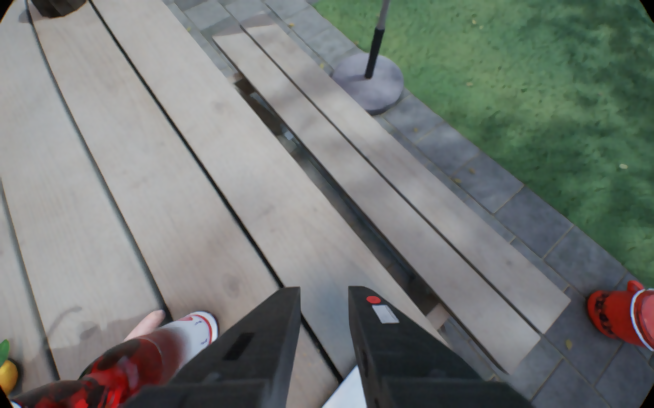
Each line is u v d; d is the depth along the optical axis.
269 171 0.344
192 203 0.326
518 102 1.288
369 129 0.726
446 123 1.265
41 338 0.272
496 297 0.552
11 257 0.302
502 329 0.529
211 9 1.610
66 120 0.379
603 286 0.968
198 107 0.387
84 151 0.360
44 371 0.257
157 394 0.050
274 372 0.063
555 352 0.887
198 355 0.071
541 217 1.074
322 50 1.472
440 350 0.072
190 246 0.305
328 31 1.532
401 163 0.681
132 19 0.465
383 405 0.053
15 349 0.264
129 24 0.459
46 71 0.419
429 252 0.588
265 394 0.051
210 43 1.496
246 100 0.904
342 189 0.664
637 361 0.872
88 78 0.410
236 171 0.344
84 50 0.434
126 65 0.420
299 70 0.817
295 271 0.292
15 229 0.315
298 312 0.114
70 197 0.331
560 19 1.536
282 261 0.297
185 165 0.348
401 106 1.311
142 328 0.251
